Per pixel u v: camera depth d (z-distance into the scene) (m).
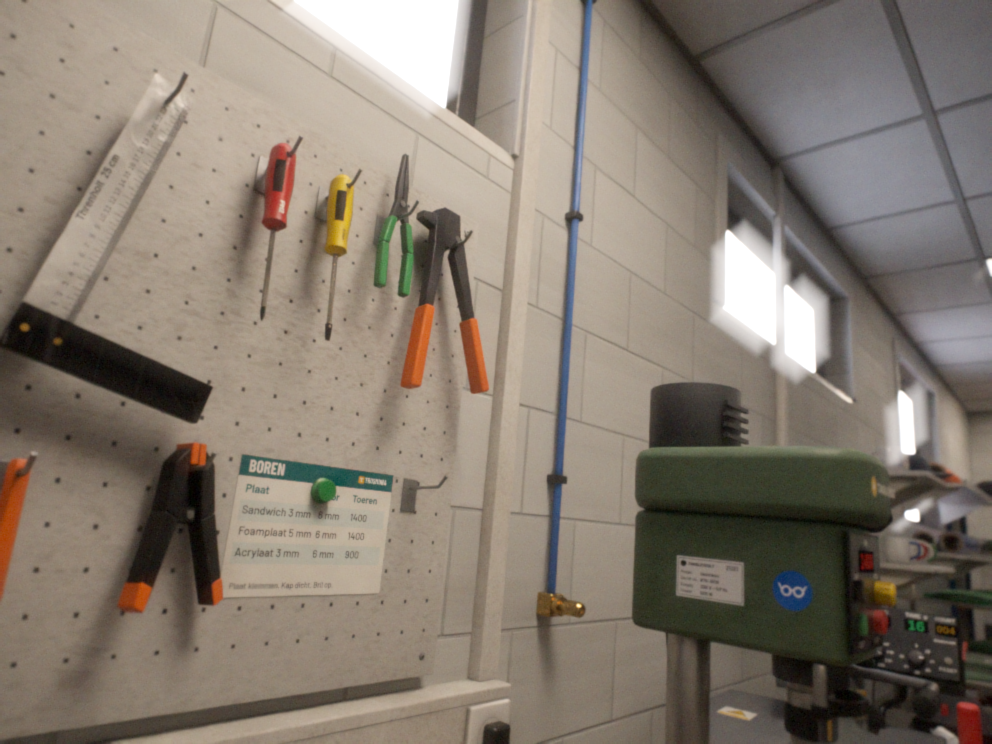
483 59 1.235
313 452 0.754
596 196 1.319
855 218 2.473
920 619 1.267
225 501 0.672
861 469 0.589
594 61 1.361
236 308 0.700
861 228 2.545
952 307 3.247
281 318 0.739
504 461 0.999
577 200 1.225
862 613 0.585
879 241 2.638
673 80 1.648
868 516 0.586
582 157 1.249
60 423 0.569
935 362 4.195
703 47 1.680
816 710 0.557
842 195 2.321
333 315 0.792
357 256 0.827
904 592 3.106
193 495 0.629
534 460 1.094
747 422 0.744
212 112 0.699
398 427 0.852
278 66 0.791
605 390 1.279
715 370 1.684
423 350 0.821
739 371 1.805
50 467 0.561
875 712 0.683
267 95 0.776
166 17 0.694
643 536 0.704
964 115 1.847
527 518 1.067
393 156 0.918
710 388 0.716
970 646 3.947
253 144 0.732
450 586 0.926
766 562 0.612
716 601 0.635
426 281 0.859
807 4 1.518
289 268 0.752
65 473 0.569
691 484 0.670
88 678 0.568
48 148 0.581
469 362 0.903
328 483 0.750
